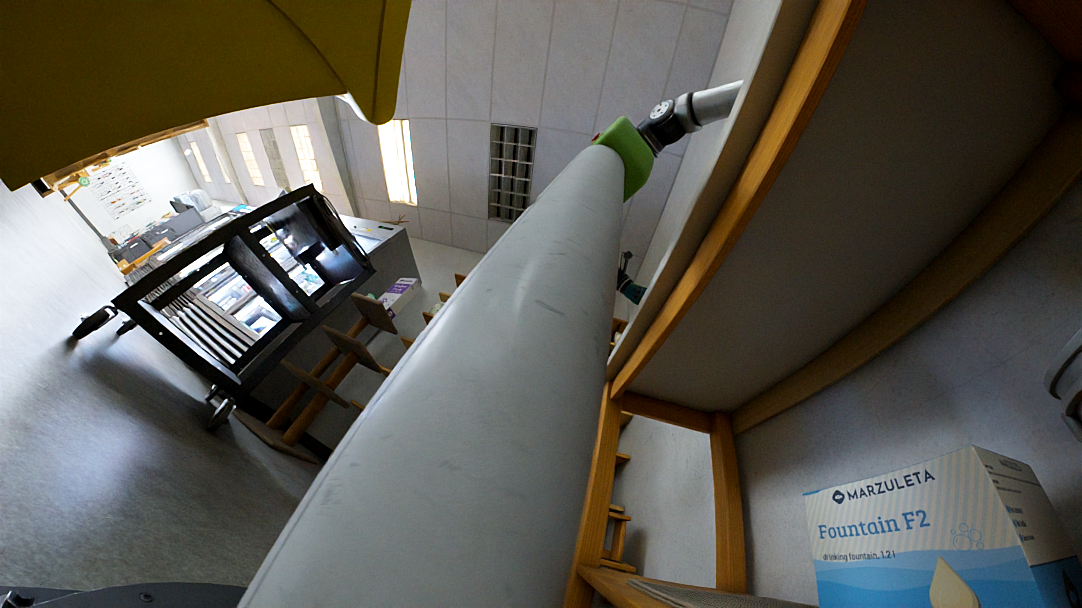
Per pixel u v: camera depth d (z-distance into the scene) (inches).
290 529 2.64
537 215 9.26
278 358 33.54
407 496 2.83
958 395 7.54
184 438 16.62
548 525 3.35
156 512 7.12
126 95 6.66
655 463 48.25
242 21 10.59
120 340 20.57
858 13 4.34
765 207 13.39
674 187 90.43
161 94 8.73
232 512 12.93
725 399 28.60
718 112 19.21
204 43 9.32
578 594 17.06
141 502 6.72
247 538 11.55
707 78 66.40
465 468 3.22
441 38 78.77
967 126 5.04
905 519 4.73
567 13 65.54
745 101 10.10
